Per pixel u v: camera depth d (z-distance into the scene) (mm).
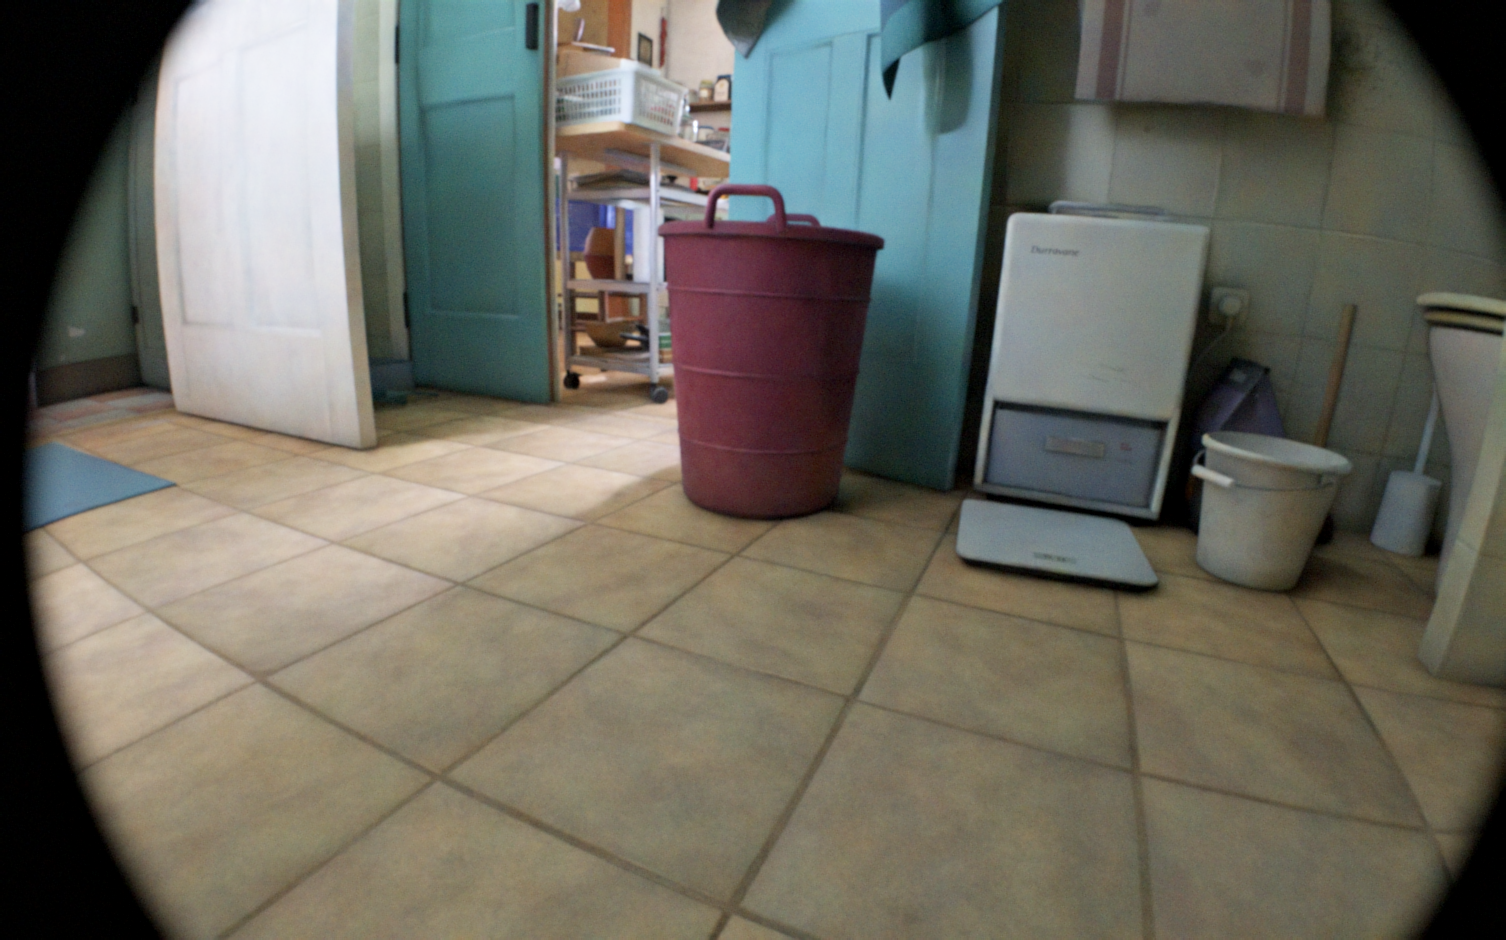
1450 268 1047
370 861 417
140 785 437
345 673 621
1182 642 779
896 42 1019
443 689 613
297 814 446
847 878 441
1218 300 1202
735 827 480
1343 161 1081
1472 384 787
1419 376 1117
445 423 1667
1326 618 852
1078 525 1101
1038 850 469
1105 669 716
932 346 1262
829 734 591
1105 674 706
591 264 2096
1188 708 646
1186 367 1075
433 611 753
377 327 2127
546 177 1778
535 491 1190
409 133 1887
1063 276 1110
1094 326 1111
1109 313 1097
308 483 1157
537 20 1633
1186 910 414
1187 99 1086
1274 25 998
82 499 981
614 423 1768
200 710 539
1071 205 1203
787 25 1317
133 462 1214
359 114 1939
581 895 413
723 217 4213
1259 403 1079
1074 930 403
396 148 1911
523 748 545
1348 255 1119
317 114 1186
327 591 776
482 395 2058
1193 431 1266
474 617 747
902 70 1193
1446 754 558
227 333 1465
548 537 988
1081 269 1096
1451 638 681
